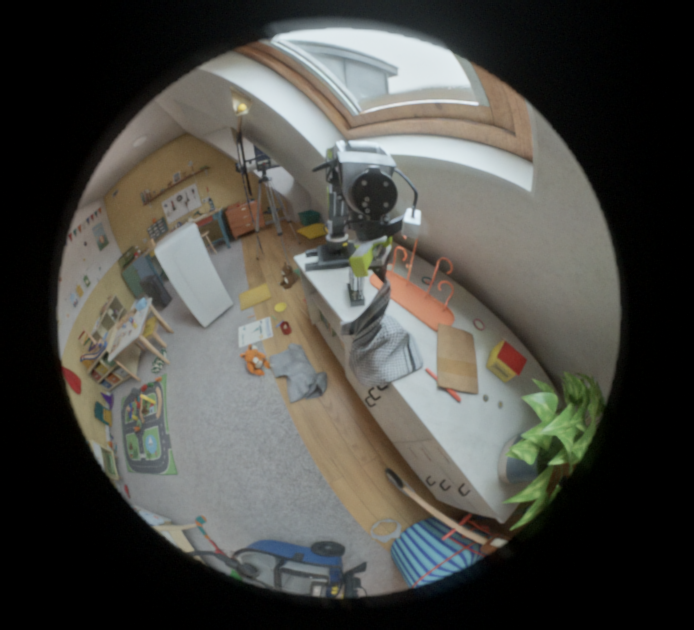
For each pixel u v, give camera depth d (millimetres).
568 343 154
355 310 562
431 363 417
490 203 221
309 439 760
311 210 2857
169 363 1024
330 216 549
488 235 307
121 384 712
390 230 258
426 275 685
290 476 605
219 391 923
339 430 794
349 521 412
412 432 414
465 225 363
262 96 221
